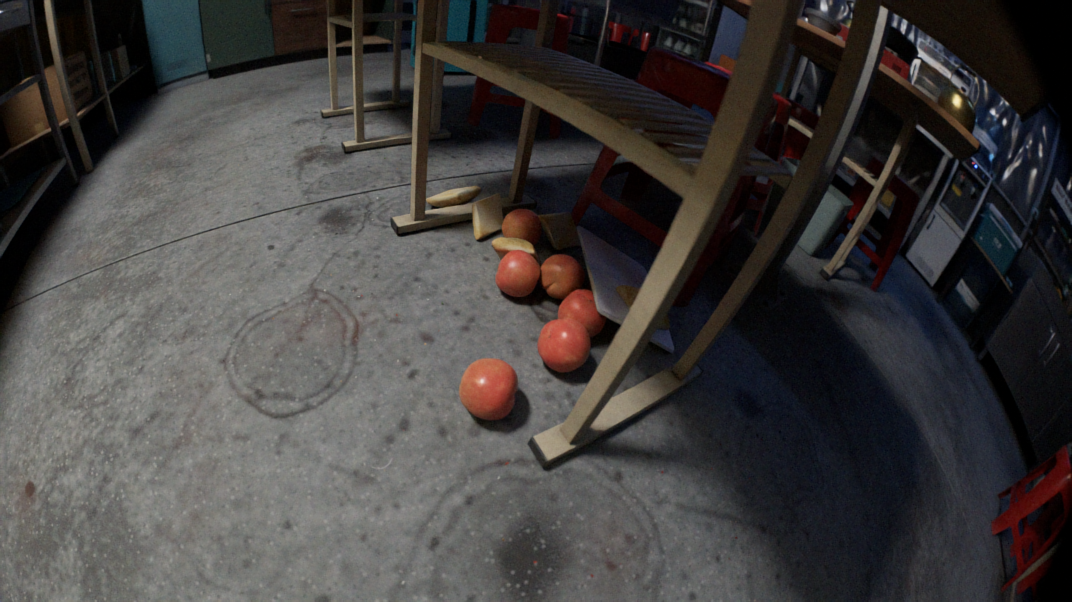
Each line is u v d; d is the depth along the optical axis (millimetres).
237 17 1729
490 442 528
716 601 369
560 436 511
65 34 1171
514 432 540
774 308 789
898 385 644
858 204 929
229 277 709
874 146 1525
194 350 586
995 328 640
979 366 784
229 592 357
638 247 881
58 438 432
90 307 627
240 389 547
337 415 537
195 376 553
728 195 231
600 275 669
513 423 550
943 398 614
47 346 546
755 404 591
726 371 640
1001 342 579
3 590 232
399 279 733
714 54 2155
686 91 533
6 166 885
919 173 1217
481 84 1232
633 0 1160
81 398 489
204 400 527
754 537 425
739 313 758
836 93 226
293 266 739
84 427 457
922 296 1098
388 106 1400
